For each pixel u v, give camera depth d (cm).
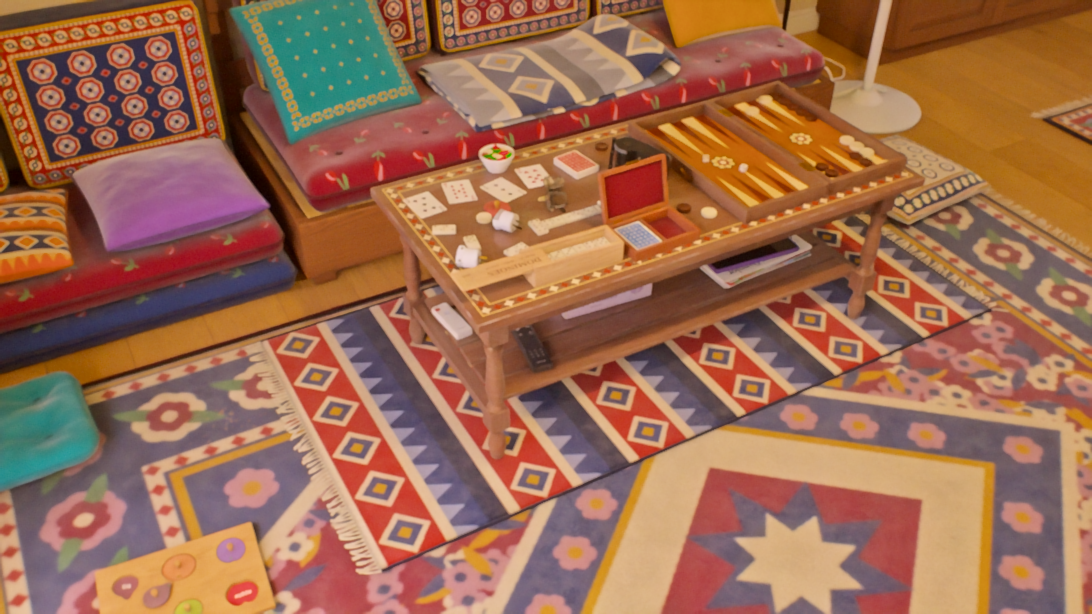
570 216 216.8
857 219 298.0
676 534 205.5
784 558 201.1
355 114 274.0
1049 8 409.9
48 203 251.0
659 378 241.6
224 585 193.2
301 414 230.8
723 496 213.7
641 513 209.7
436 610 190.5
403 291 269.1
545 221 215.1
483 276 193.1
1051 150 335.3
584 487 215.2
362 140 268.8
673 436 226.4
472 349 227.3
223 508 209.4
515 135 278.0
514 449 222.7
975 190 302.9
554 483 215.1
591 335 231.7
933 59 391.0
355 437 224.9
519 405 233.7
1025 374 245.5
